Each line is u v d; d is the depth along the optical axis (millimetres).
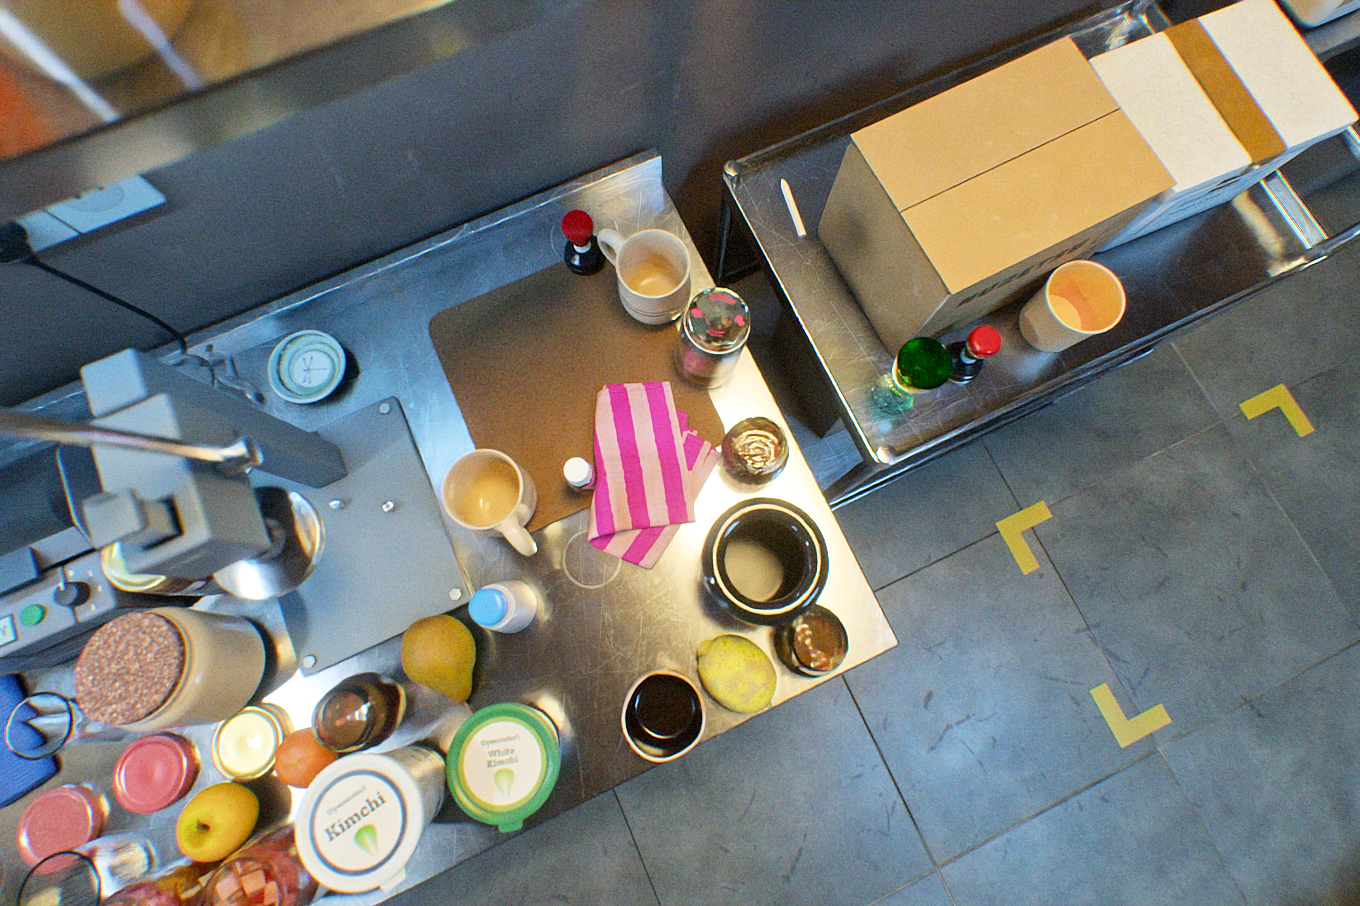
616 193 922
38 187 338
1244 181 882
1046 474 1738
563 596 816
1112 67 818
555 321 889
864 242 837
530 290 898
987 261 729
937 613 1661
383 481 833
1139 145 761
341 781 640
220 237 744
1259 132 798
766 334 1290
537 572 822
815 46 884
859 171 777
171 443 465
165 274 758
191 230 719
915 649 1642
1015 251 732
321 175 727
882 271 829
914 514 1714
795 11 811
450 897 1521
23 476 769
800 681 795
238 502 552
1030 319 893
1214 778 1581
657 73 805
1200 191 840
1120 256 950
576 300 895
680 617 811
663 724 780
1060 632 1652
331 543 817
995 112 770
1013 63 784
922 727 1603
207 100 335
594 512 814
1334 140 1710
